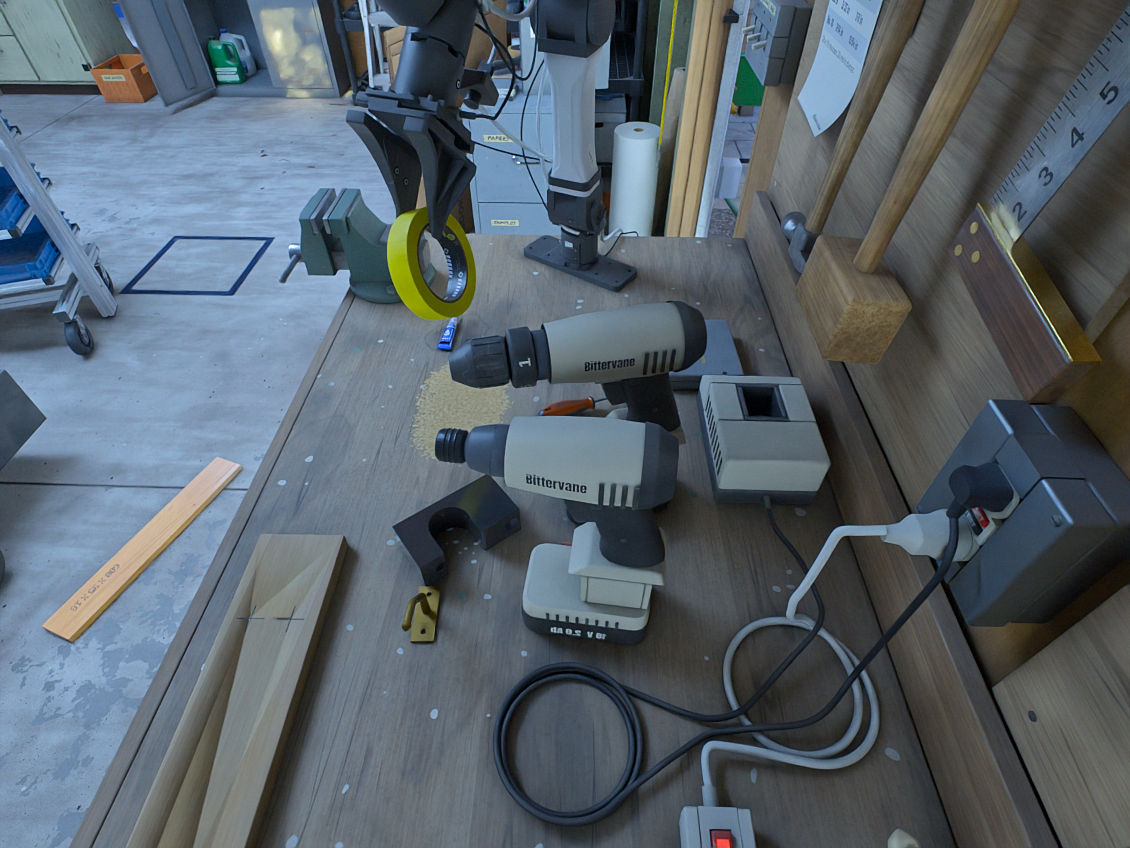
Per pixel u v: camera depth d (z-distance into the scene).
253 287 2.612
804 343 0.803
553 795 0.490
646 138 2.219
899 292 0.536
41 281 2.121
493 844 0.467
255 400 2.118
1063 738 0.391
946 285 0.527
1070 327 0.356
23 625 1.540
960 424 0.503
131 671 1.458
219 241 2.888
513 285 1.006
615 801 0.476
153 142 3.735
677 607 0.603
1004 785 0.416
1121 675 0.351
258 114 4.065
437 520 0.648
